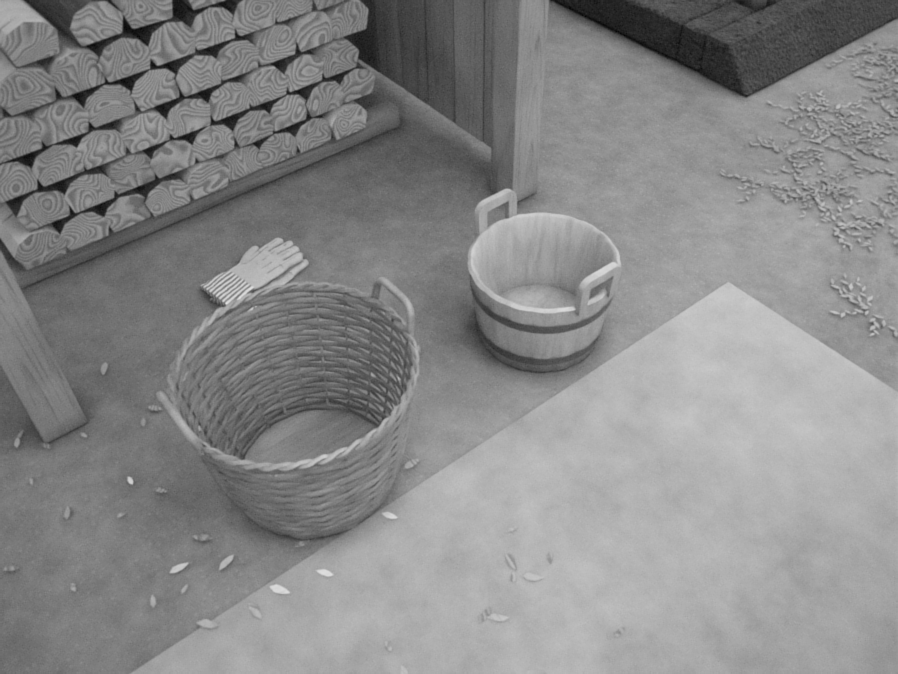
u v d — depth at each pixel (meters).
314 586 1.500
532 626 1.441
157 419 1.776
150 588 1.508
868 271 2.053
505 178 2.222
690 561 1.520
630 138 2.473
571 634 1.430
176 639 1.441
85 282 2.080
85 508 1.627
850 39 2.831
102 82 1.884
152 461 1.701
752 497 1.611
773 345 1.884
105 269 2.113
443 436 1.731
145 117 1.991
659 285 2.033
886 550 1.528
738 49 2.588
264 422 1.726
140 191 2.129
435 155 2.432
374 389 1.696
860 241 2.121
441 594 1.485
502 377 1.840
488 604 1.470
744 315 1.951
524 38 1.939
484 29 2.160
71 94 1.855
